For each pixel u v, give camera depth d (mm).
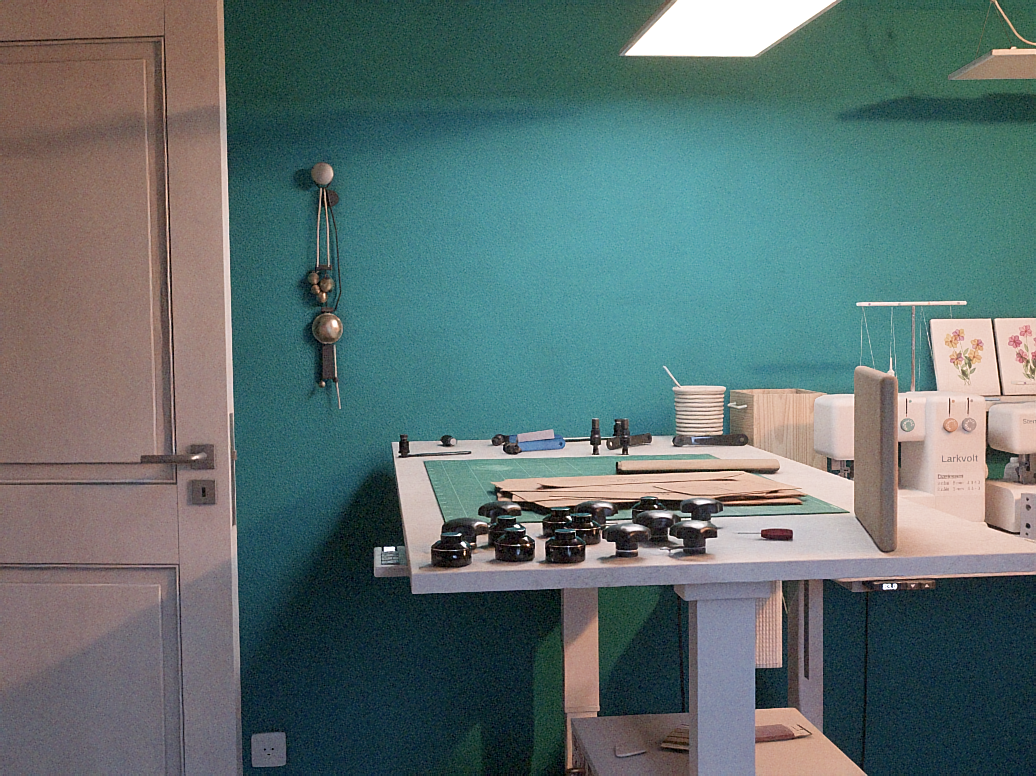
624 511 1977
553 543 1592
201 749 2812
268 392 3157
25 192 2780
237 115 3114
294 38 3119
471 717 3256
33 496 2814
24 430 2810
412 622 3226
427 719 3244
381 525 3205
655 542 1724
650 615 3293
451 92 3167
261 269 3139
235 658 2802
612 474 2432
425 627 3231
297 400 3166
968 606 3386
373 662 3221
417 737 3243
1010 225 3343
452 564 1569
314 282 3126
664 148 3233
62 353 2793
